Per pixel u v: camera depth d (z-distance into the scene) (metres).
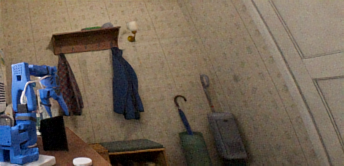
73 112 2.123
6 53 2.548
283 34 1.391
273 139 1.520
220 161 1.851
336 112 1.110
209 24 2.054
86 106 2.207
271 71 1.504
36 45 2.531
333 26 1.096
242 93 1.772
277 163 1.492
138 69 2.266
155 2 2.516
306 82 1.270
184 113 2.046
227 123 1.778
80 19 2.573
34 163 0.400
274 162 1.516
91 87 2.269
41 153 0.521
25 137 0.465
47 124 0.562
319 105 1.199
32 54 2.498
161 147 1.713
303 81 1.289
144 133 2.037
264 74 1.561
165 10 2.462
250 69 1.677
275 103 1.492
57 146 0.567
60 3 2.691
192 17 2.270
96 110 2.179
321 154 1.181
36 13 2.687
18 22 2.676
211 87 2.092
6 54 2.543
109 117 2.137
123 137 2.052
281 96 1.444
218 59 1.996
